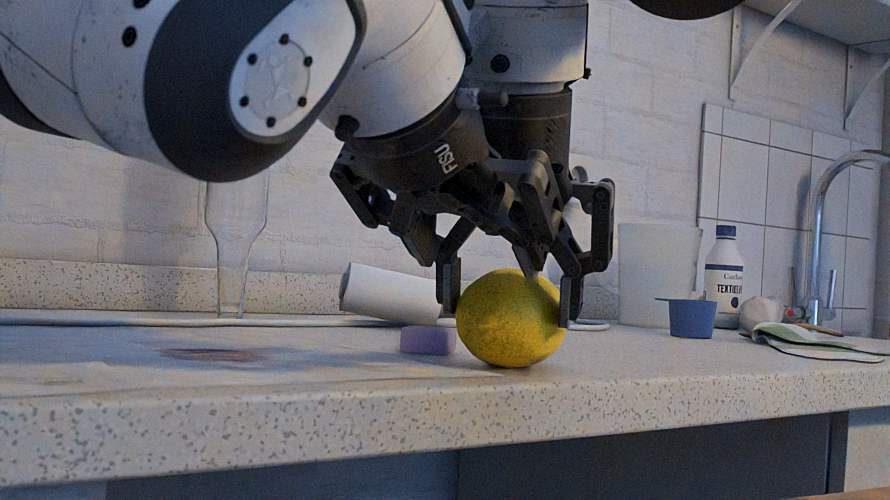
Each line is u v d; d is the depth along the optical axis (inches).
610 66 60.38
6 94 16.77
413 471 51.47
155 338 29.33
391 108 18.67
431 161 20.31
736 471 39.54
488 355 26.40
